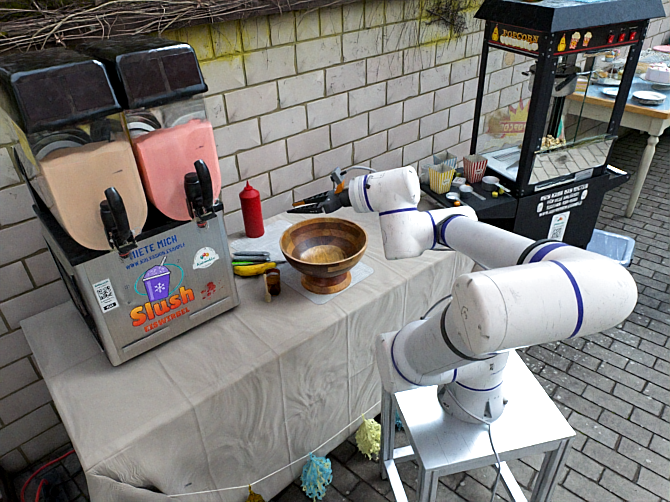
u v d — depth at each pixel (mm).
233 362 1424
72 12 1448
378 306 1681
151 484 1325
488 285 683
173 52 1102
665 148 4410
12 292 1659
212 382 1364
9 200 1539
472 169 2116
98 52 1122
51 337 1543
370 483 1878
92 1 1543
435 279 1858
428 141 2781
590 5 1689
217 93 1846
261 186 2153
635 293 711
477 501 1802
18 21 1443
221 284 1527
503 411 1389
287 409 1592
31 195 1421
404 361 1154
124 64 1043
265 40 1880
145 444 1247
